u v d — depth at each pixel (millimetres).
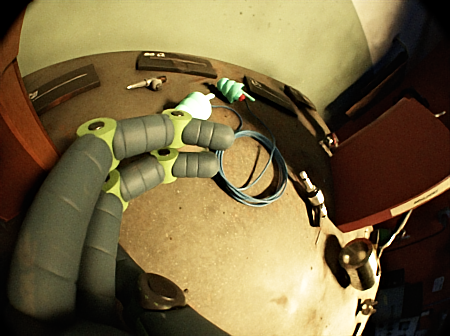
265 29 209
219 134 67
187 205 106
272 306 97
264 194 144
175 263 86
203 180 121
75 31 65
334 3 118
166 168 67
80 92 90
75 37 74
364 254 150
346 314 127
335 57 307
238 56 270
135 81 131
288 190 164
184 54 205
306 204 170
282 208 148
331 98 564
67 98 81
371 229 290
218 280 92
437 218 318
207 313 77
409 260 522
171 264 84
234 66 263
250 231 120
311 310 109
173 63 164
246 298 93
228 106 181
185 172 72
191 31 180
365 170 174
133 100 121
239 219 121
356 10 113
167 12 128
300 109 320
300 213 158
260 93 228
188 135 64
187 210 105
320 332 99
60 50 71
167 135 58
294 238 139
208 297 83
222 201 121
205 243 100
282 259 122
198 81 179
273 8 158
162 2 106
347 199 188
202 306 79
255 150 166
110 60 127
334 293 133
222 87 168
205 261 95
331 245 165
